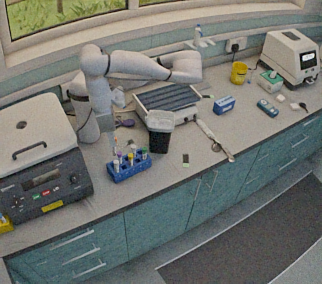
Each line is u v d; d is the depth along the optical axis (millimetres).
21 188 942
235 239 1983
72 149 1022
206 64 1730
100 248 1370
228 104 1460
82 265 1415
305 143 2037
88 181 1066
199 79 933
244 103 1559
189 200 1514
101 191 1147
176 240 1963
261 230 2035
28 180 947
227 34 1636
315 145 2277
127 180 1191
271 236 2002
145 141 1333
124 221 1296
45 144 947
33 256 1096
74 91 1082
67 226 1032
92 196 1128
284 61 1633
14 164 907
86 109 1149
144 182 1191
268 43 1684
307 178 2373
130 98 1518
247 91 1632
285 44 1570
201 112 1483
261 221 2086
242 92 1621
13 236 971
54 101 1124
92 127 1240
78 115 1183
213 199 1705
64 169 1007
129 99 1512
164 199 1346
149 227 1491
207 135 1377
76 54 1240
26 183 945
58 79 1260
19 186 936
